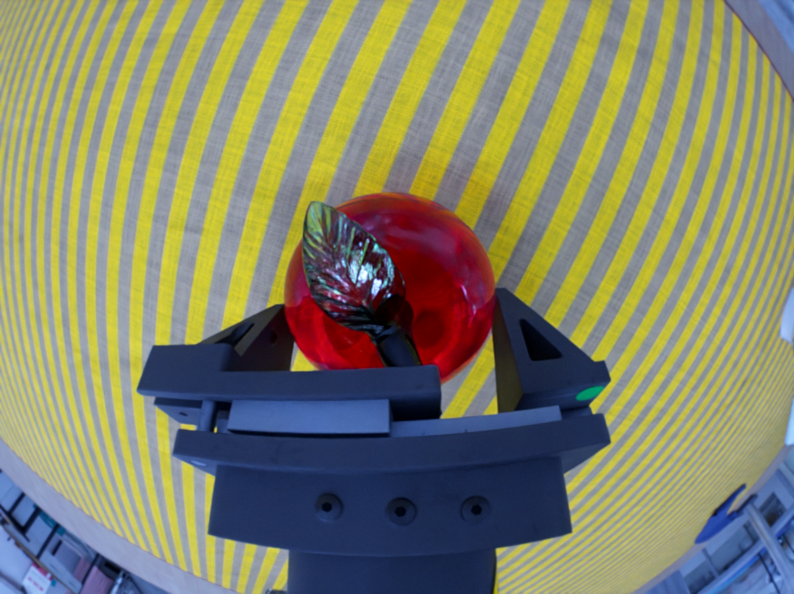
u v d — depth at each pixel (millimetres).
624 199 147
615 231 154
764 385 200
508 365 112
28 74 106
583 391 96
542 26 116
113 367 194
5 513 681
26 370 207
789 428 232
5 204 144
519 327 111
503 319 116
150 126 136
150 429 215
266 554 280
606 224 152
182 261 164
